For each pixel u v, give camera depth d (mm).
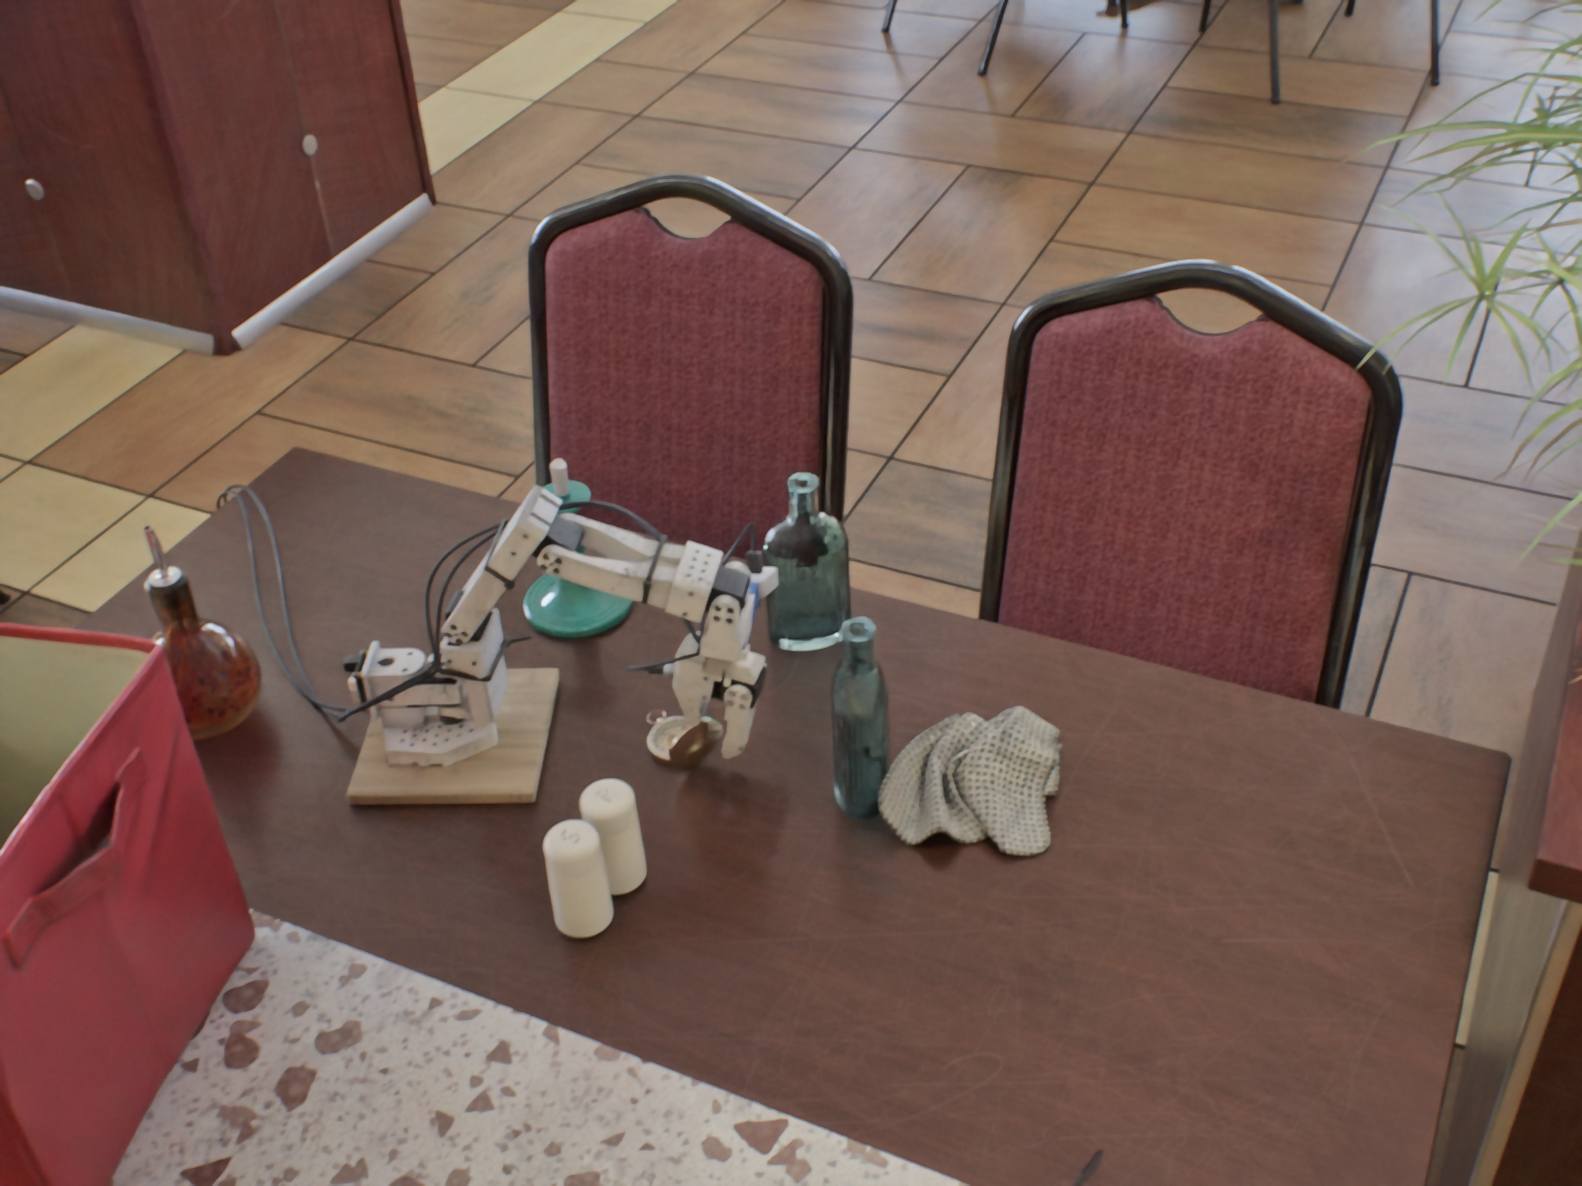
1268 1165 1096
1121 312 1689
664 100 4493
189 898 1184
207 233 3408
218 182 3404
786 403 1908
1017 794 1353
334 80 3647
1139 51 4594
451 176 4182
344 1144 1141
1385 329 3381
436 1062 1190
